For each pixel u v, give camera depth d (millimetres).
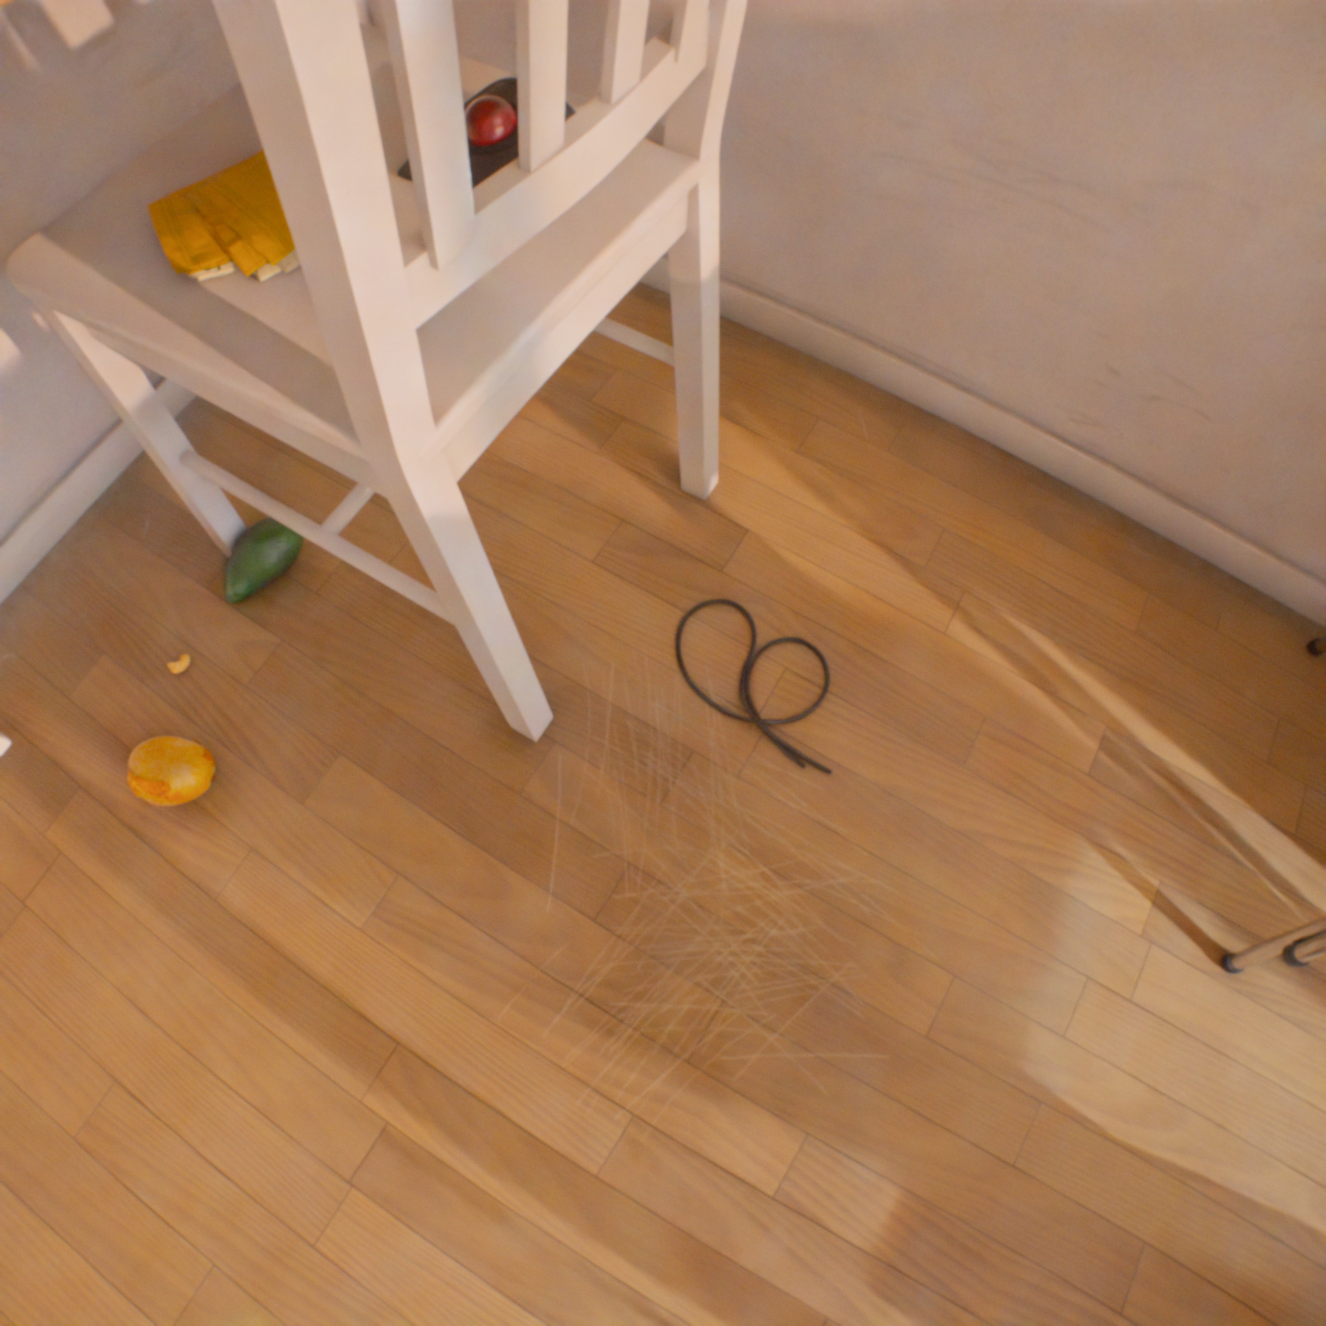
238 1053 773
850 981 811
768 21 768
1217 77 612
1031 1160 740
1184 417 878
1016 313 901
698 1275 703
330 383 521
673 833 869
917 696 931
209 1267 695
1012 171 766
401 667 939
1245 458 871
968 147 770
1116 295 810
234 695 924
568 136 443
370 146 309
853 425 1080
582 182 470
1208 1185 727
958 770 897
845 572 992
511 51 954
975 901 841
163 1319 677
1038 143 729
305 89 263
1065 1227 715
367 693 927
